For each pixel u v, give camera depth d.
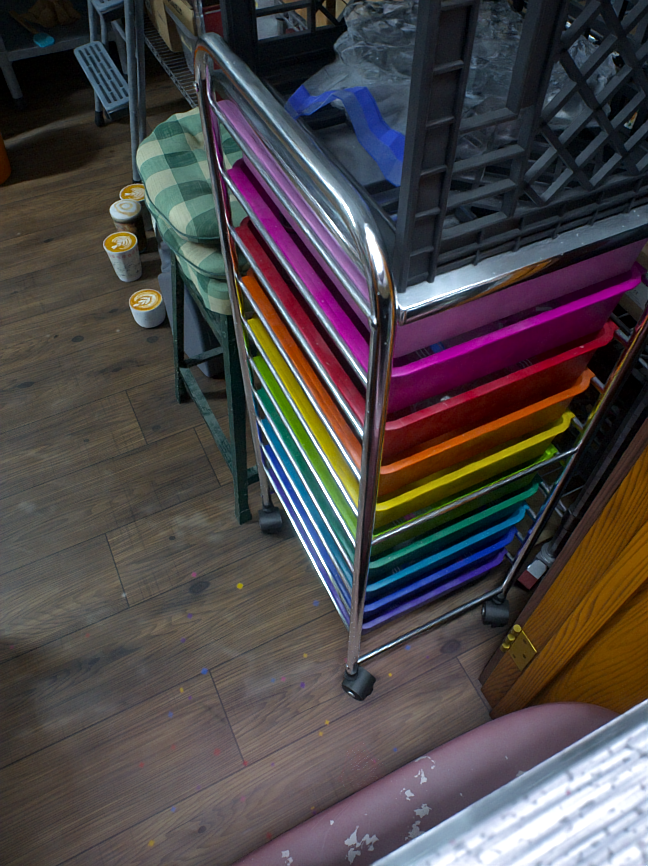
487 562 1.151
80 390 1.597
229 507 1.406
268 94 0.512
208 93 0.654
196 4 1.721
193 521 1.386
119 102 1.867
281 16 1.434
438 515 0.771
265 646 1.231
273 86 0.611
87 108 2.380
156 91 2.453
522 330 0.576
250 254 0.757
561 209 0.477
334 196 0.442
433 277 0.464
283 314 0.702
